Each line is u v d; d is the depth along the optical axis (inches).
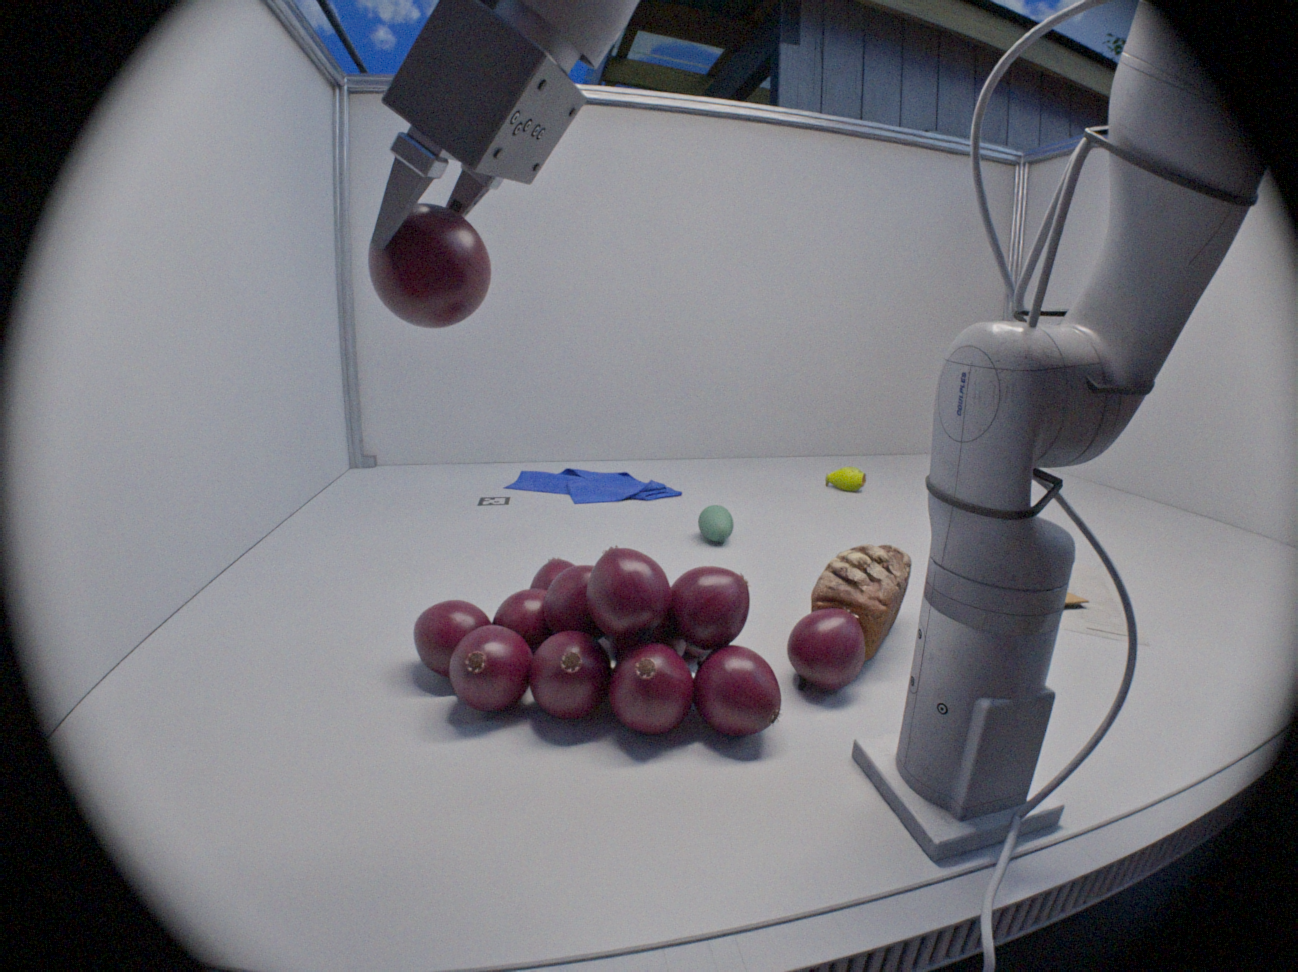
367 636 25.09
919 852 14.70
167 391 25.70
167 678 20.60
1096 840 14.66
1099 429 12.89
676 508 45.43
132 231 22.21
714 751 18.82
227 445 31.75
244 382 33.91
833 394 65.97
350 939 11.66
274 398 38.37
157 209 24.00
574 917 12.82
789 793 17.00
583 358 59.03
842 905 13.25
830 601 23.45
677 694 18.52
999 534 13.31
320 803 15.61
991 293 67.58
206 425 29.42
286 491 40.20
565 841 15.05
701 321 60.81
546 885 13.66
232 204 31.47
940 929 12.56
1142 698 21.09
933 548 15.45
